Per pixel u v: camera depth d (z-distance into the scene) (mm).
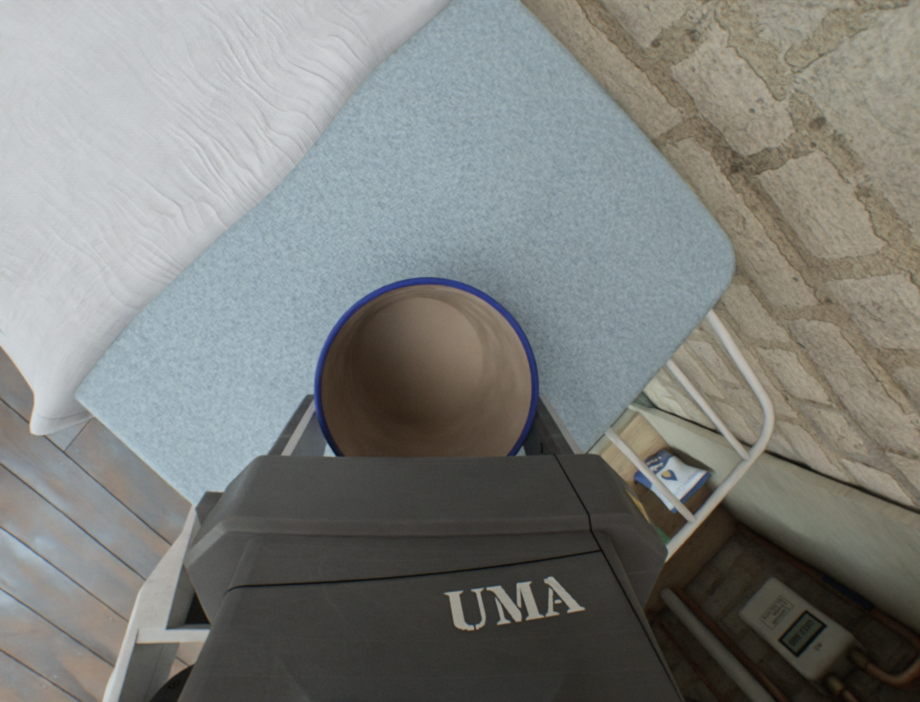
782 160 275
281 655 61
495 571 78
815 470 596
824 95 223
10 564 1063
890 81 197
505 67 236
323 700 54
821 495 584
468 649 64
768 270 370
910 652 756
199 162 222
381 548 83
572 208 248
